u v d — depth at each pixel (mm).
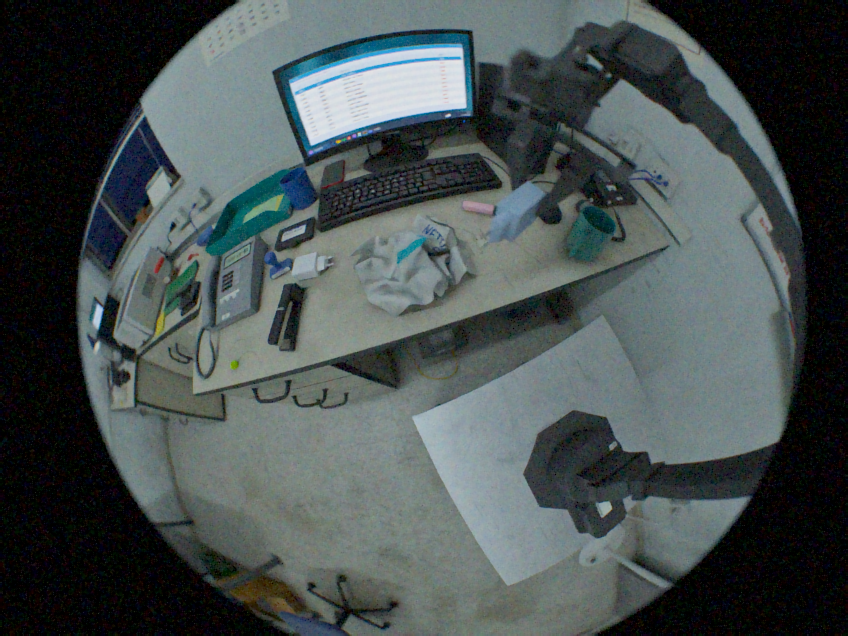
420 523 701
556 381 386
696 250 341
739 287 207
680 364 458
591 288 904
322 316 368
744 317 194
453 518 711
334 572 487
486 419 365
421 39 273
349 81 323
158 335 357
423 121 480
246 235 471
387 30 292
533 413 363
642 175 441
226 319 344
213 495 572
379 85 359
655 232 445
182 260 513
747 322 183
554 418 355
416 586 484
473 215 458
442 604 399
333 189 495
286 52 233
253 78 249
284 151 541
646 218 470
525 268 394
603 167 139
